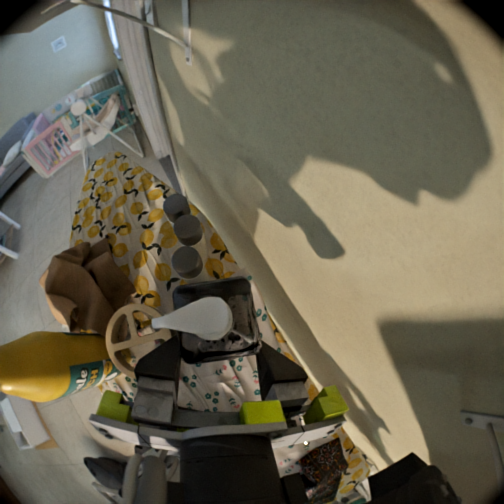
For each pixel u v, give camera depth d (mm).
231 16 65
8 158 884
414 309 100
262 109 130
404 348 120
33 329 927
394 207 86
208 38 103
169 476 93
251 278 304
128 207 326
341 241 144
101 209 321
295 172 148
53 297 171
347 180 107
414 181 66
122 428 65
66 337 137
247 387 254
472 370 56
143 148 1537
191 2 63
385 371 156
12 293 963
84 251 258
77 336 157
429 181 59
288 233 216
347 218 125
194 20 88
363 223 114
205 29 93
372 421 231
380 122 64
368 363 183
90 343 170
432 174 55
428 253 77
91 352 162
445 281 71
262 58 88
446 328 76
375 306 139
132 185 342
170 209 227
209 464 56
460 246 56
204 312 97
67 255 224
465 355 62
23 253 1098
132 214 322
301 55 67
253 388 254
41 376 82
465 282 58
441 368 84
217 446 65
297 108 102
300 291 269
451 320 72
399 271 102
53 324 982
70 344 135
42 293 1034
